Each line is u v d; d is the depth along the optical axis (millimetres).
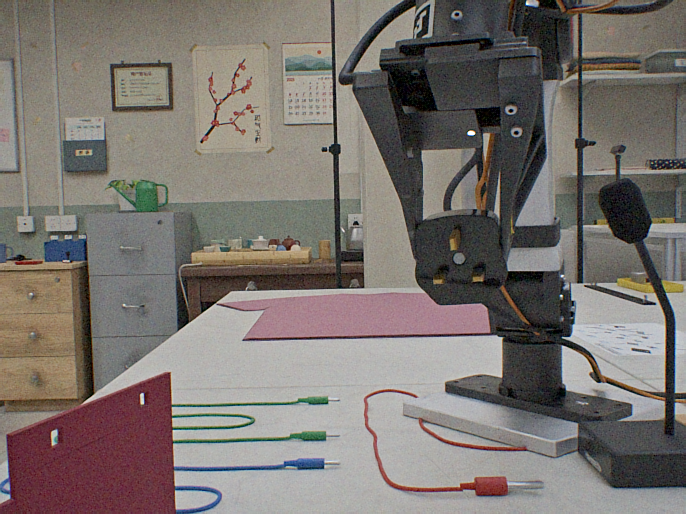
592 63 3952
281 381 1003
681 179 4175
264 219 4253
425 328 1389
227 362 1139
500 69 389
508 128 413
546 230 731
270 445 729
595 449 633
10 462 403
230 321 1569
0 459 3086
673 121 4205
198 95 4205
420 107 453
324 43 4173
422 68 418
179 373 1068
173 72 4198
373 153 2484
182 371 1081
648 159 4141
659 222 4245
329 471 652
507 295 739
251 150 4226
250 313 1686
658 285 626
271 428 786
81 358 3856
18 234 4265
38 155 4234
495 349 1193
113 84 4188
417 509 566
